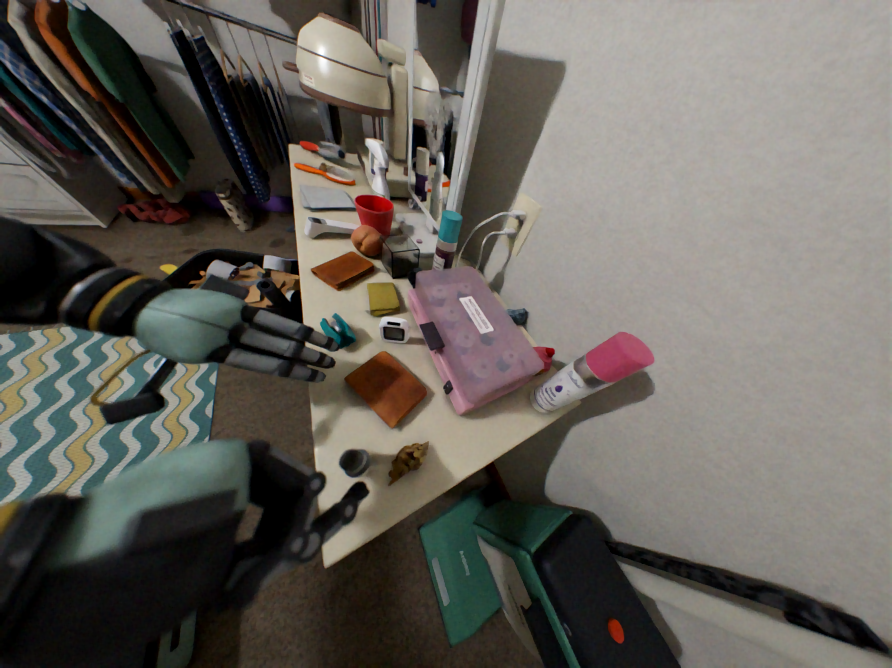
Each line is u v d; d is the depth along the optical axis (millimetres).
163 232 1347
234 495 108
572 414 486
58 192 1099
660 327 308
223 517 102
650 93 265
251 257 798
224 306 191
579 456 496
